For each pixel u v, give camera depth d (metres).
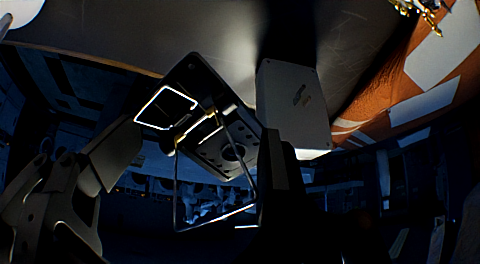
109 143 0.064
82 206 0.050
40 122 3.043
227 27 0.174
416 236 1.816
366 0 0.108
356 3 0.116
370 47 0.163
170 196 4.315
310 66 0.219
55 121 2.848
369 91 0.196
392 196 6.636
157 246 3.373
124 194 4.013
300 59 0.209
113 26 0.159
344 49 0.178
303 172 1.535
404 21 0.106
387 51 0.158
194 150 0.130
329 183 6.662
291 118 0.181
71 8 0.115
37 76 1.349
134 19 0.156
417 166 3.394
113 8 0.135
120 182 3.326
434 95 0.190
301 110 0.187
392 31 0.127
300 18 0.152
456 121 0.240
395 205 6.267
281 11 0.148
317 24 0.155
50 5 0.095
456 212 0.471
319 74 0.231
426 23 0.084
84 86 1.721
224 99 0.090
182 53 0.212
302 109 0.188
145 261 2.323
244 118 0.111
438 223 0.133
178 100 0.099
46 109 2.299
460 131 0.643
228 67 0.237
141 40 0.187
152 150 1.018
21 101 1.583
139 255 2.504
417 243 1.491
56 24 0.126
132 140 0.083
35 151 2.707
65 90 1.759
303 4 0.136
